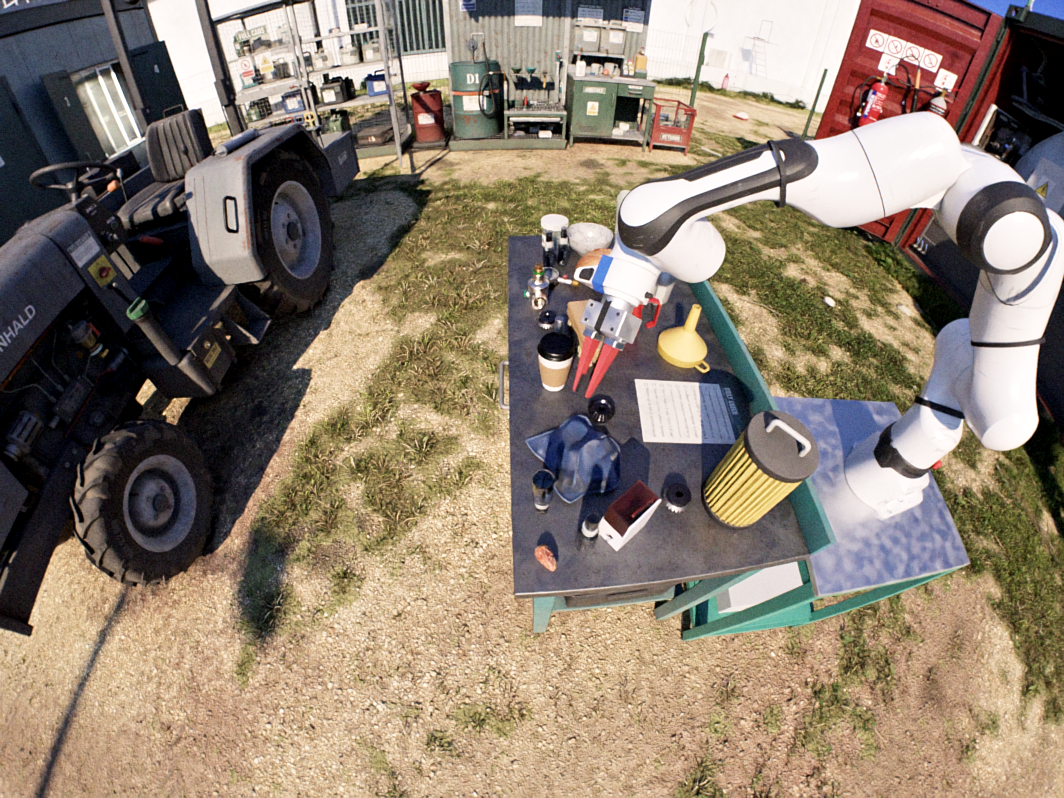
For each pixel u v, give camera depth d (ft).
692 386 2.515
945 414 1.655
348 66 10.519
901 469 1.905
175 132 4.387
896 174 0.952
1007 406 1.180
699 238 1.523
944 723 2.819
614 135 13.931
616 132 13.941
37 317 2.294
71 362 2.972
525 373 2.536
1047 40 3.362
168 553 3.368
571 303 2.699
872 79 7.184
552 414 2.338
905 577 1.852
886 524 2.085
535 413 2.339
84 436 3.143
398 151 10.783
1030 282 0.905
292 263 6.474
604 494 2.024
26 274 2.103
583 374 2.126
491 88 12.043
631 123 14.767
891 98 7.225
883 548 1.983
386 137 13.173
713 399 2.452
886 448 1.987
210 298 4.688
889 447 1.966
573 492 1.996
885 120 0.947
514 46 12.145
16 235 2.249
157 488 3.395
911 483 1.945
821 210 1.183
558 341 2.226
